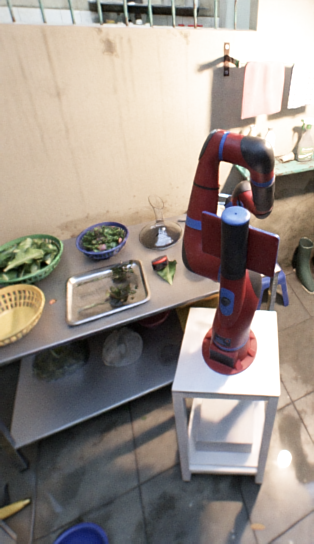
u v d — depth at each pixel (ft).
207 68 5.084
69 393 4.952
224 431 4.535
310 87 5.510
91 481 4.580
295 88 5.402
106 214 5.492
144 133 5.123
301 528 4.331
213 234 3.199
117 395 4.979
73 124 4.598
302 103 5.624
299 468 4.885
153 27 4.568
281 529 4.309
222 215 2.867
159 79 4.836
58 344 3.789
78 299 4.313
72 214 5.222
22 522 4.184
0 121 4.192
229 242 2.902
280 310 7.335
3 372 5.744
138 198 5.622
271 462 4.923
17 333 3.613
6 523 4.165
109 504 4.390
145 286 4.542
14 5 11.192
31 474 4.594
